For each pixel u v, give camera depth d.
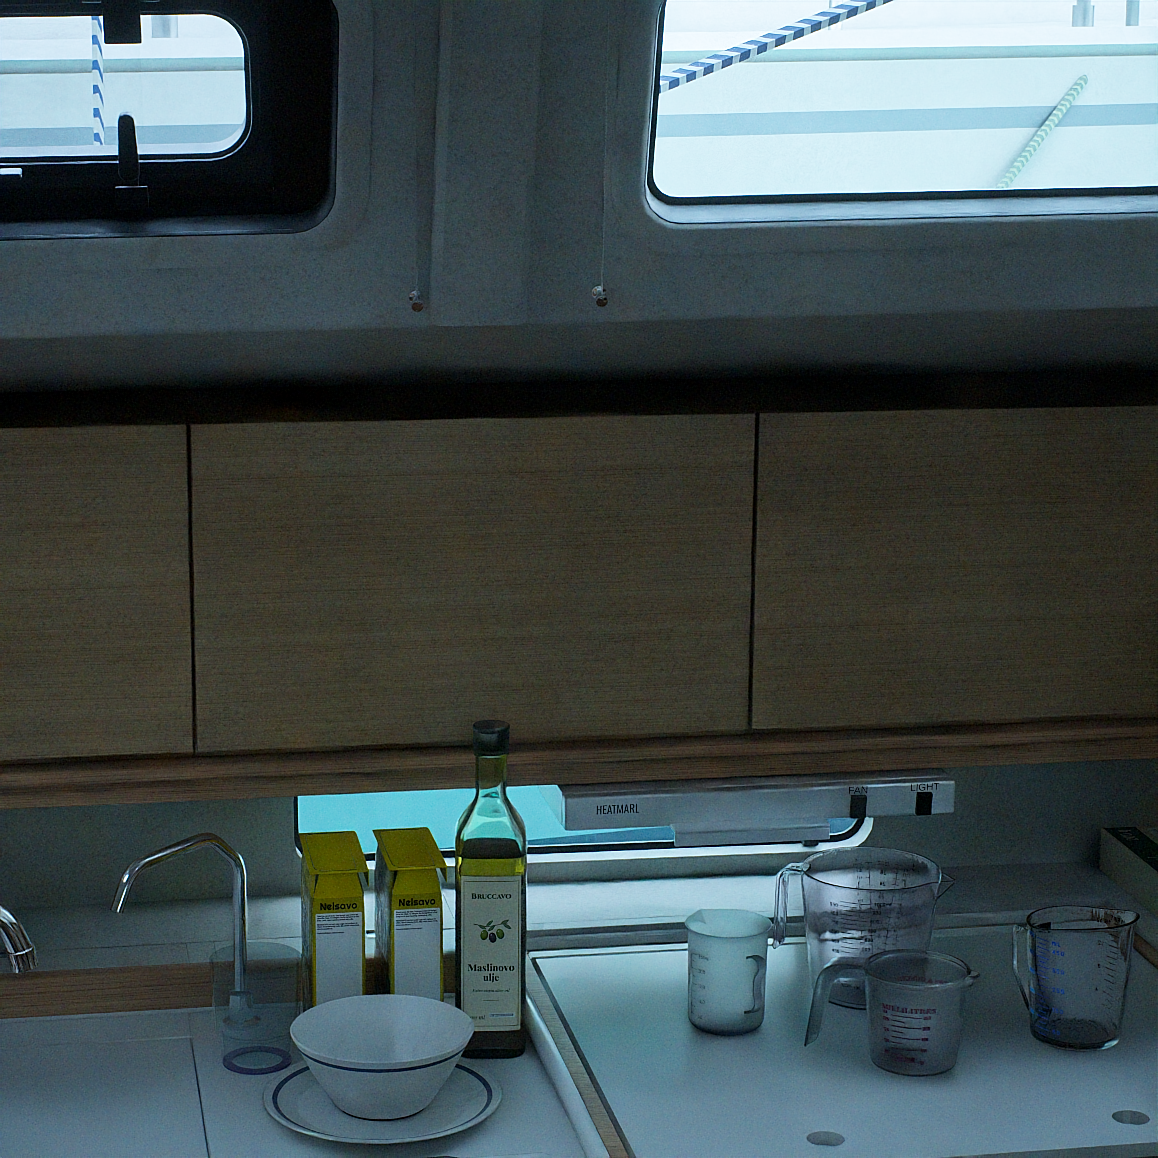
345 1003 2.329
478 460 2.543
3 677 2.504
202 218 2.278
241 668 2.543
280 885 2.807
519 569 2.572
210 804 2.789
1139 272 2.369
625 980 2.589
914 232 2.321
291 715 2.561
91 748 2.532
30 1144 2.215
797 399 2.690
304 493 2.520
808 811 2.639
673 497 2.585
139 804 2.776
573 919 2.738
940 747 2.679
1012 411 2.630
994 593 2.665
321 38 2.224
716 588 2.612
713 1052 2.418
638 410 2.612
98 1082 2.340
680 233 2.298
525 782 2.621
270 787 2.576
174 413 2.566
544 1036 2.401
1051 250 2.350
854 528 2.625
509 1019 2.386
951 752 2.696
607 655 2.606
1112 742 2.726
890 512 2.628
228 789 2.569
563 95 2.239
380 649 2.564
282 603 2.537
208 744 2.552
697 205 2.324
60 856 2.764
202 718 2.546
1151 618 2.701
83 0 2.185
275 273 2.282
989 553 2.656
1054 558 2.669
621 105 2.242
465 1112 2.266
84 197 2.277
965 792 2.915
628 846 2.891
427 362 2.505
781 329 2.420
